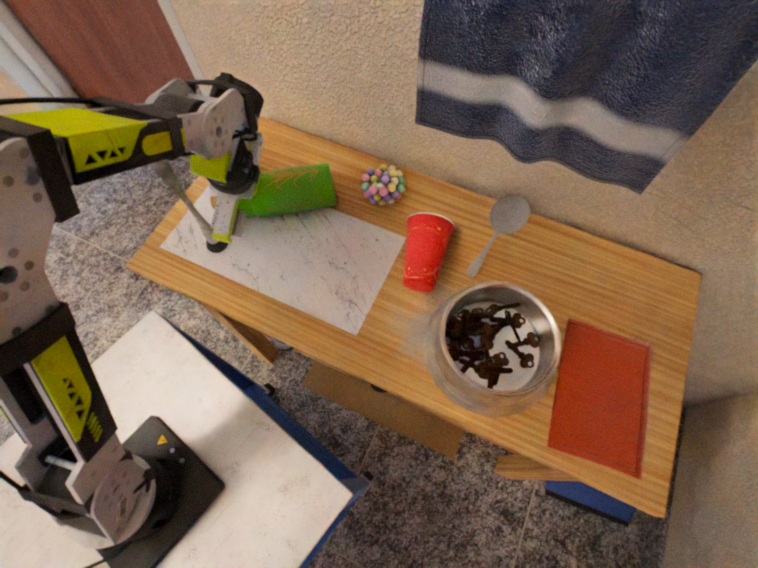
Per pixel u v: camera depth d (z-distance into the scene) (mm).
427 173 779
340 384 1230
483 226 709
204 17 688
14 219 249
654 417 574
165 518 490
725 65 346
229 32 692
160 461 518
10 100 298
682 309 642
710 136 498
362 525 1092
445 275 669
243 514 514
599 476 543
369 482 1054
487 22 395
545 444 560
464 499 1117
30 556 496
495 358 589
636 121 410
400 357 612
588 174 495
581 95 428
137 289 1387
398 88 639
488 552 1065
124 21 1391
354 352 615
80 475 359
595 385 591
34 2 1154
